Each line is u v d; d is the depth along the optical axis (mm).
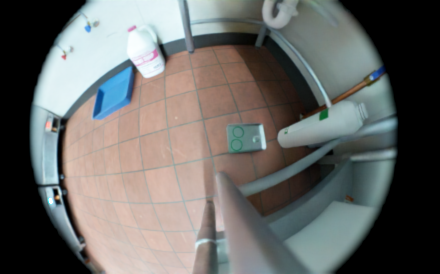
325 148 183
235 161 382
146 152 384
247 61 495
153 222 316
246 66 484
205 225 187
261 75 473
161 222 319
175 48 472
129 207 324
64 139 376
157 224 315
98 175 345
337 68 171
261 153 389
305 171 368
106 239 232
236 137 393
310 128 213
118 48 299
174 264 250
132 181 355
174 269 236
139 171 366
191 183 363
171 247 285
